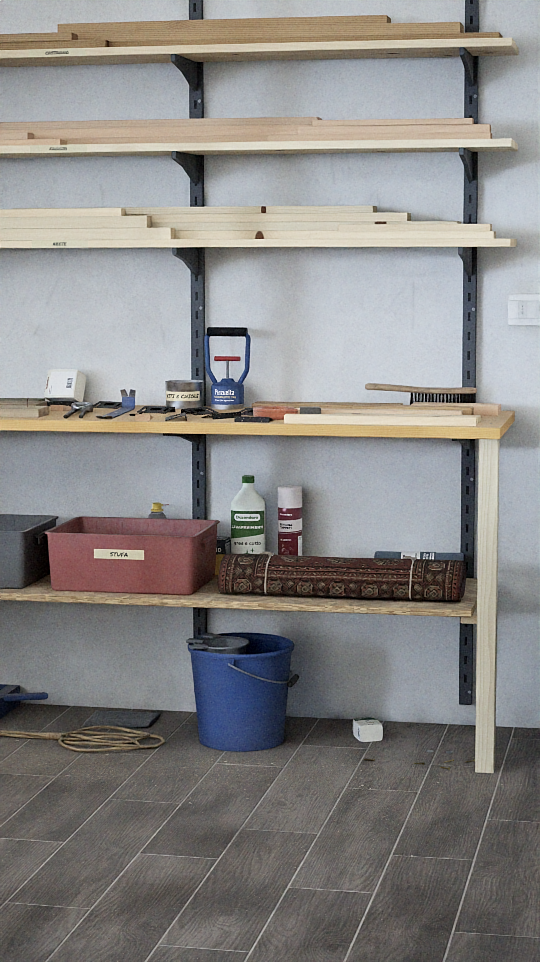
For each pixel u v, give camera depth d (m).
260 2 4.841
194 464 5.000
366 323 4.887
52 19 4.958
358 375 4.908
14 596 4.688
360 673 5.005
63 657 5.169
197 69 4.870
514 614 4.902
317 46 4.566
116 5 4.918
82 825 4.113
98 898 3.649
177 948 3.387
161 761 4.618
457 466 4.885
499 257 4.797
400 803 4.266
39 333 5.070
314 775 4.494
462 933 3.456
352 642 4.999
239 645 4.831
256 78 4.867
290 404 4.770
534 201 4.763
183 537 4.623
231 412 4.632
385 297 4.869
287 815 4.179
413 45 4.519
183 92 4.911
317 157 4.860
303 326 4.922
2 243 4.788
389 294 4.866
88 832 4.060
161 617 5.098
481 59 4.746
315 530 4.982
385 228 4.652
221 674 4.669
